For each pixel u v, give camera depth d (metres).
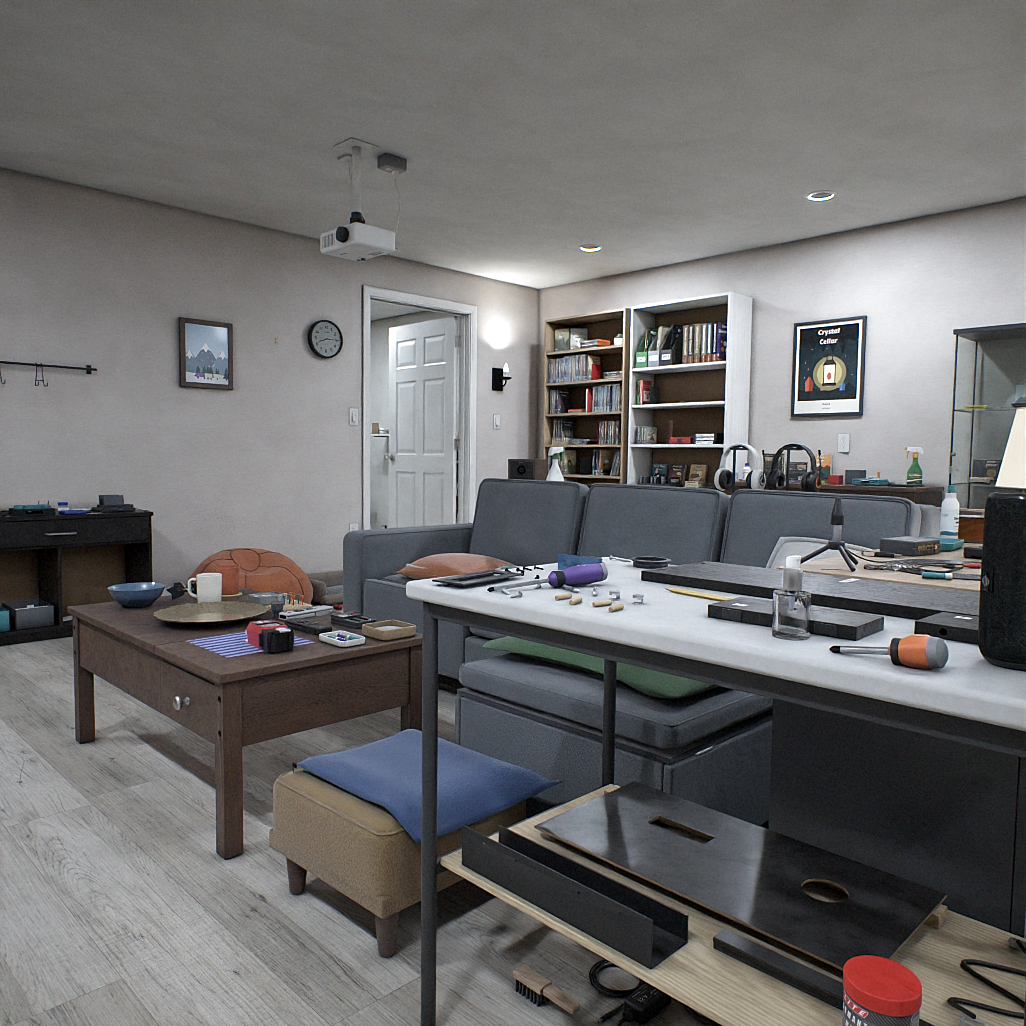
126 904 1.679
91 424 4.438
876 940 1.039
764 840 1.308
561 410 6.392
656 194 4.346
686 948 1.054
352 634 2.169
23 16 2.649
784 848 1.282
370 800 1.544
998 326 4.080
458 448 6.459
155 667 2.130
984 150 3.675
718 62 2.894
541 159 3.858
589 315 6.075
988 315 4.456
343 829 1.527
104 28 2.717
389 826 1.484
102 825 2.033
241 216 4.849
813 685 0.801
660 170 3.984
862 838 1.325
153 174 4.137
